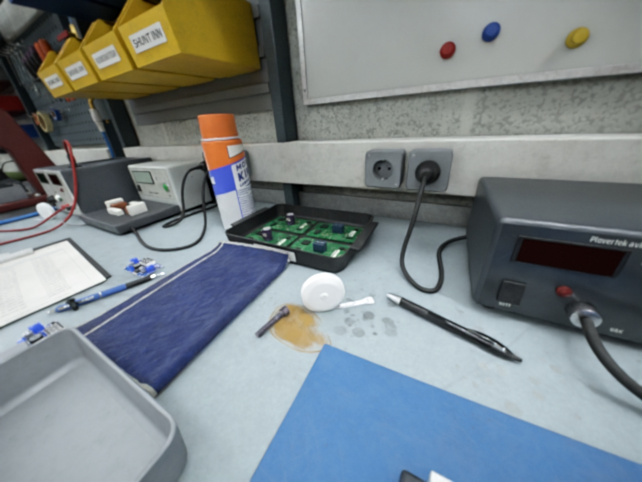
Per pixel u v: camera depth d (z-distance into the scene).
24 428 0.180
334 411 0.183
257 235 0.485
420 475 0.146
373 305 0.290
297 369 0.220
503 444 0.157
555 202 0.247
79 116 1.064
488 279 0.248
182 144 0.833
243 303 0.293
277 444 0.165
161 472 0.134
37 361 0.210
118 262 0.428
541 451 0.152
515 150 0.353
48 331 0.266
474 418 0.172
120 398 0.198
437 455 0.154
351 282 0.334
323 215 0.536
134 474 0.153
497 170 0.375
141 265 0.398
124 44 0.443
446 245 0.413
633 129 0.334
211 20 0.424
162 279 0.360
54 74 0.598
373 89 0.461
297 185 0.630
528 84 0.367
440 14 0.369
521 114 0.386
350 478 0.147
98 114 0.843
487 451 0.154
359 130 0.522
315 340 0.247
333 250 0.409
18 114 1.448
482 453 0.153
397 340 0.242
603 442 0.155
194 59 0.431
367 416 0.178
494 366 0.210
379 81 0.450
